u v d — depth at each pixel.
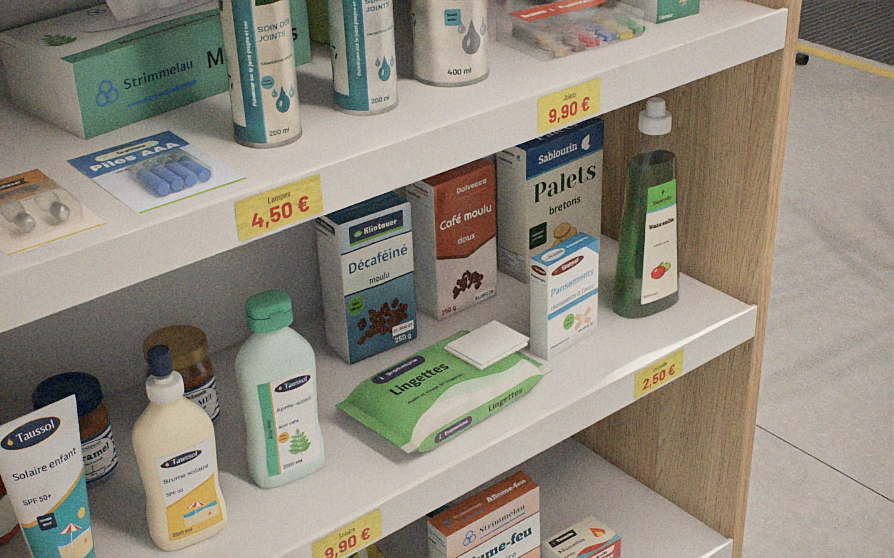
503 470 1.182
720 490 1.505
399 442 1.138
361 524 1.084
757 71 1.249
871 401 3.104
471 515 1.319
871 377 3.192
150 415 1.000
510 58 1.109
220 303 1.294
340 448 1.165
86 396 1.091
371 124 0.989
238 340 1.327
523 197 1.366
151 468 1.005
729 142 1.308
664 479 1.581
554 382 1.248
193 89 1.032
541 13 1.136
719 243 1.369
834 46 5.278
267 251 1.307
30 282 0.801
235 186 0.898
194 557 1.043
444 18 1.024
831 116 4.639
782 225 3.912
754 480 2.855
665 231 1.310
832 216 3.955
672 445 1.546
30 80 1.005
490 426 1.188
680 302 1.373
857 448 2.945
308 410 1.101
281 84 0.936
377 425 1.161
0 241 0.833
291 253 1.328
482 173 1.308
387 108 1.009
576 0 1.166
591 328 1.315
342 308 1.253
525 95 1.022
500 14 1.214
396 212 1.238
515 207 1.382
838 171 4.235
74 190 0.900
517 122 1.022
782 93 1.239
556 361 1.280
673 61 1.117
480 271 1.364
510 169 1.366
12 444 0.932
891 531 2.696
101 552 1.051
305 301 1.365
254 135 0.950
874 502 2.779
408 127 0.982
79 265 0.818
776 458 2.921
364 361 1.289
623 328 1.331
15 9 1.047
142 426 1.002
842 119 4.613
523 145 1.348
